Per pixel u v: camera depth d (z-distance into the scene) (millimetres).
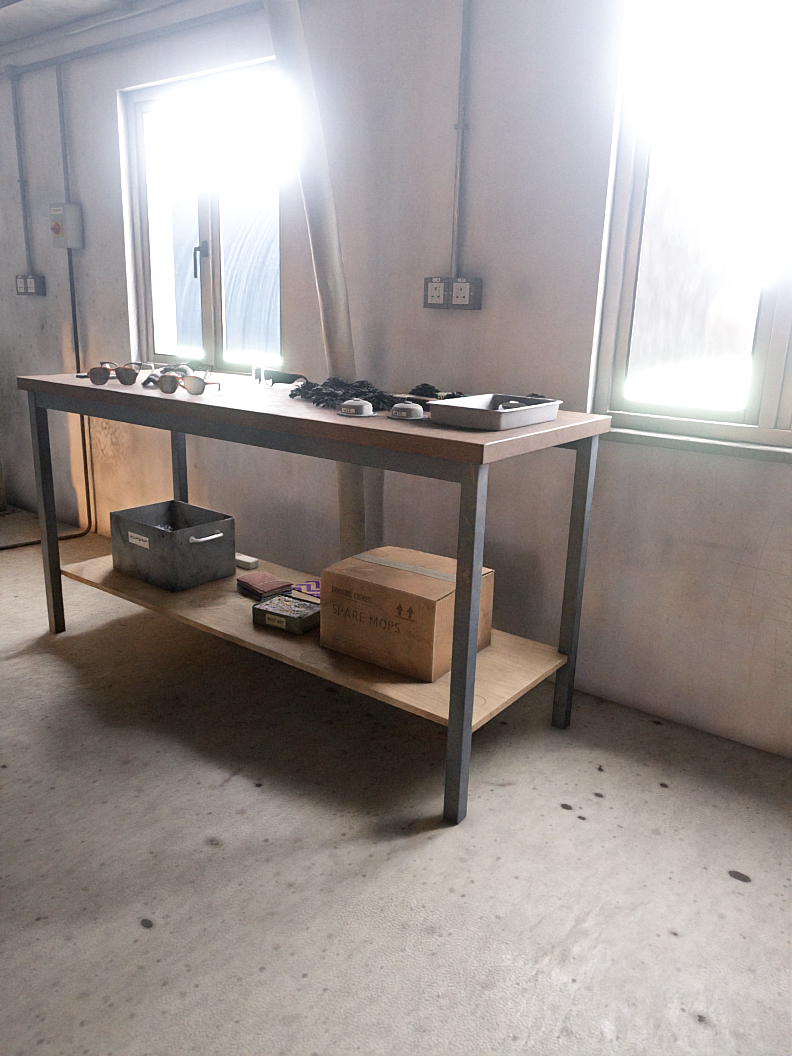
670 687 2240
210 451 3240
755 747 2128
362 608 2029
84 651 2579
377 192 2508
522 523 2425
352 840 1709
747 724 2129
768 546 2008
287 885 1571
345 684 1961
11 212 3773
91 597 3044
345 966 1383
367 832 1737
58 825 1727
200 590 2527
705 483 2072
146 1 2928
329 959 1397
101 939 1424
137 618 2858
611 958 1418
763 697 2089
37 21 3208
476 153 2279
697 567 2128
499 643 2197
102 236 3391
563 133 2117
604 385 2231
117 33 3088
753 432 2019
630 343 2178
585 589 2341
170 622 2832
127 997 1308
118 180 3256
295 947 1420
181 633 2742
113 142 3228
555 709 2190
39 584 3164
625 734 2175
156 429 3426
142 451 3518
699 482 2081
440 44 2280
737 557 2060
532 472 2371
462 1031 1266
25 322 3887
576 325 2199
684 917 1520
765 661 2068
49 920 1464
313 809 1810
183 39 2883
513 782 1937
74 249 3529
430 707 1833
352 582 2034
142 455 3523
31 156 3588
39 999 1299
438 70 2300
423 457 1635
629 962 1411
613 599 2293
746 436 2031
